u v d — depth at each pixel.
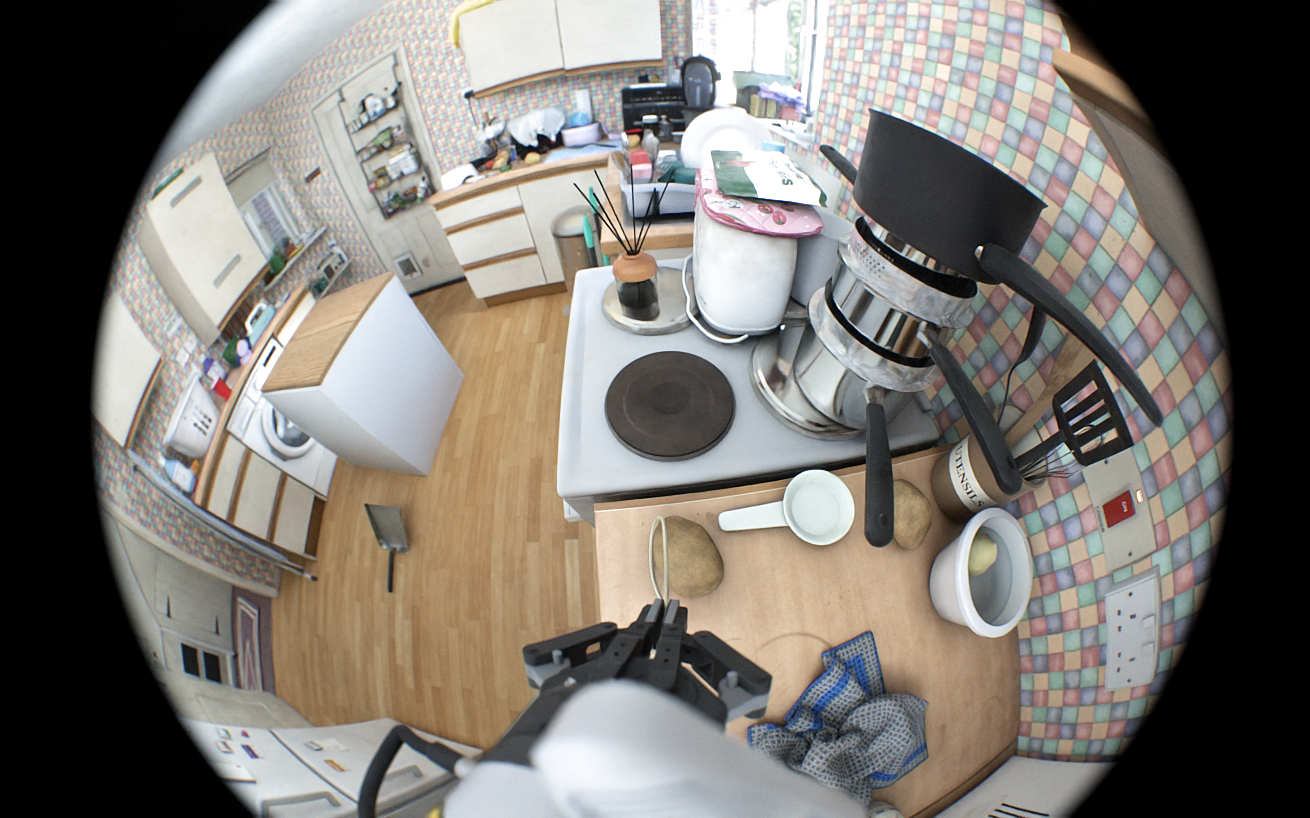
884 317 0.282
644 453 0.427
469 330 1.934
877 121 0.167
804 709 0.239
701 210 0.441
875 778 0.168
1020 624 0.225
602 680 0.110
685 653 0.156
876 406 0.324
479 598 1.090
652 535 0.346
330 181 1.162
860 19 0.237
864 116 0.420
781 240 0.384
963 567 0.230
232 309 0.629
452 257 2.129
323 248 1.519
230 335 0.749
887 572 0.322
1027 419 0.251
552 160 1.272
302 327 0.964
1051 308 0.097
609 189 0.939
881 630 0.285
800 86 0.810
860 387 0.354
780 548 0.354
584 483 0.408
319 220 1.361
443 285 2.287
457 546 1.205
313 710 0.565
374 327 0.994
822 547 0.350
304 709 0.538
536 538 1.233
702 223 0.433
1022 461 0.211
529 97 1.260
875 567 0.328
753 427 0.448
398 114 1.033
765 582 0.334
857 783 0.157
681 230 0.740
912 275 0.240
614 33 0.850
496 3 0.536
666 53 1.129
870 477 0.266
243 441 0.702
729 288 0.442
